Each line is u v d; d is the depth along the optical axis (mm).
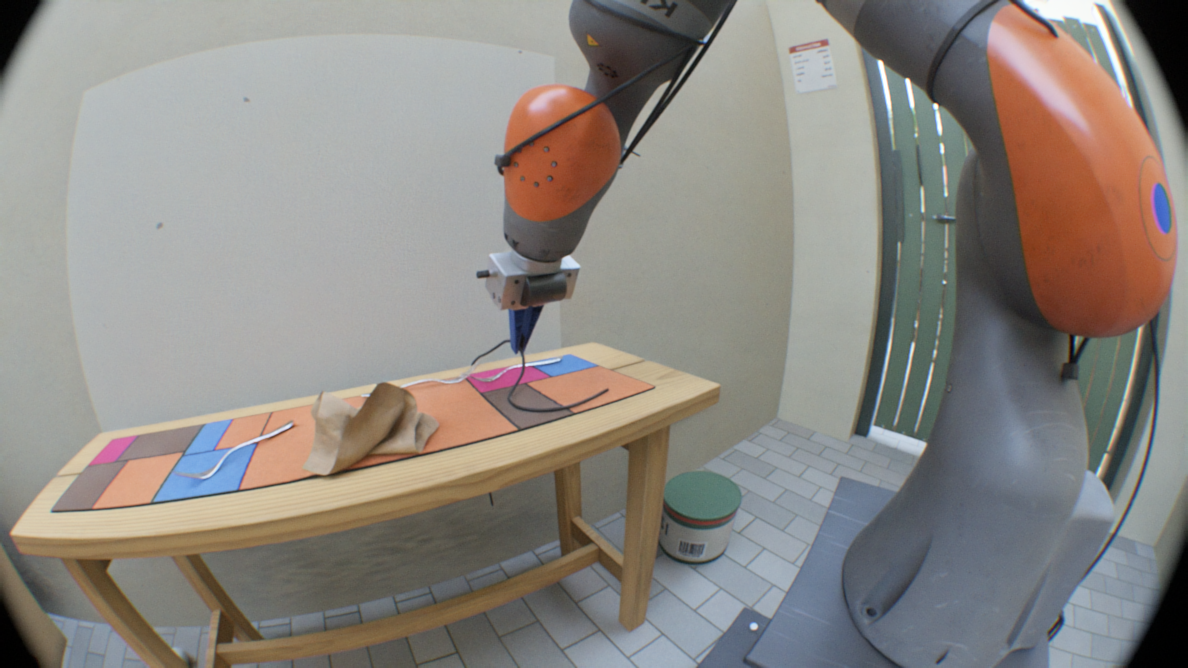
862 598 199
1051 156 57
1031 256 97
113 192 225
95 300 235
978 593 105
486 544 824
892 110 953
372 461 332
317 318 537
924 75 124
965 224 165
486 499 803
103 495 130
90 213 194
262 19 313
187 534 164
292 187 462
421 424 395
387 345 623
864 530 273
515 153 339
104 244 234
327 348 556
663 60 257
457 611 530
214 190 371
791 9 1039
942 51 95
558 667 546
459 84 584
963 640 97
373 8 434
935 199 918
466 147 628
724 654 530
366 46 458
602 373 603
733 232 1141
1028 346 131
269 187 436
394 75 509
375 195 555
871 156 1023
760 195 1212
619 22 232
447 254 657
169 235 331
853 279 1220
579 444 402
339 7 395
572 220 393
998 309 153
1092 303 57
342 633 406
